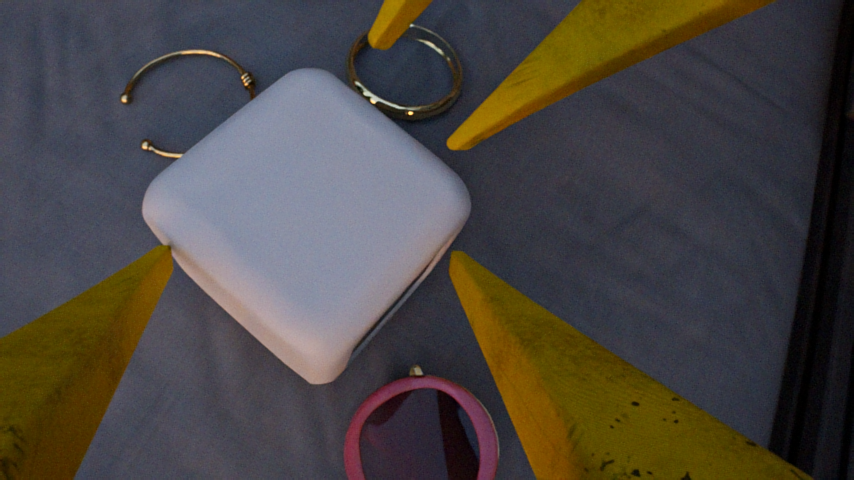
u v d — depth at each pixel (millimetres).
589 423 86
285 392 207
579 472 83
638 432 83
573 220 265
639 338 250
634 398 93
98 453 184
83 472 181
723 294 270
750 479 73
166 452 190
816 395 232
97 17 250
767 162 314
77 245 209
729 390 250
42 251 205
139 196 223
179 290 213
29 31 240
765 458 78
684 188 290
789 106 340
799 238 297
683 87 321
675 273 268
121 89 239
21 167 216
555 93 129
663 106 310
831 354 236
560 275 253
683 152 300
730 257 280
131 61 246
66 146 223
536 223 260
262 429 200
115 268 210
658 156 294
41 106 227
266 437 200
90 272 207
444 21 296
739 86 334
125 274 126
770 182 308
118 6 255
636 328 251
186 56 253
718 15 106
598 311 250
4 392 77
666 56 328
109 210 218
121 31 250
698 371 250
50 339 93
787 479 74
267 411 203
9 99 225
